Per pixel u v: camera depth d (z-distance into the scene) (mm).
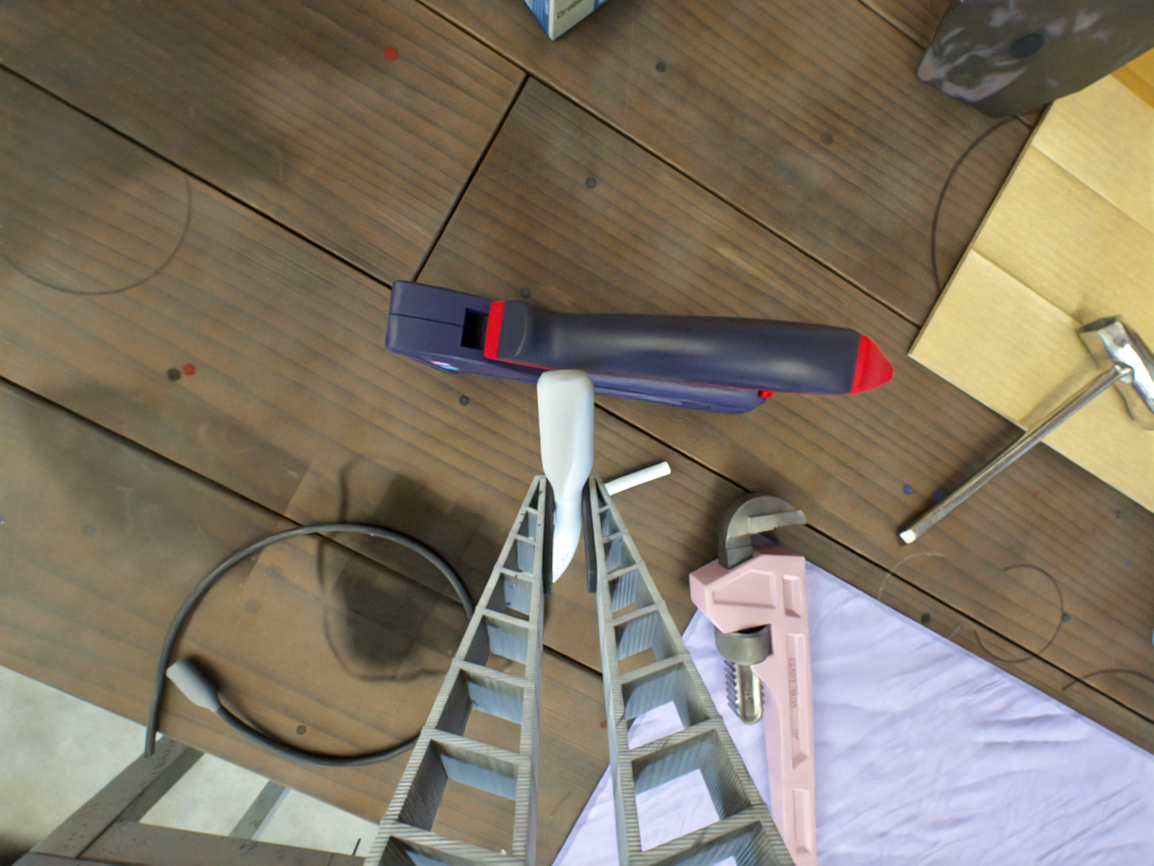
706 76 232
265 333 220
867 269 246
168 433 218
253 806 718
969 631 265
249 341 219
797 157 239
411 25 217
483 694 66
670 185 234
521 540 88
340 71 216
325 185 218
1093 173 251
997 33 208
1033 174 248
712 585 219
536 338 130
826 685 257
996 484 261
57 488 215
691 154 234
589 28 225
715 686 251
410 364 227
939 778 268
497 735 242
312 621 230
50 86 205
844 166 242
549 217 229
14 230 207
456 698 63
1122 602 274
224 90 212
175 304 215
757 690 232
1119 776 280
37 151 206
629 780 51
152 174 211
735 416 244
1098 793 279
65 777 1125
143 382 216
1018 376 254
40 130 205
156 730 224
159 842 366
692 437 243
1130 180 253
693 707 62
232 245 216
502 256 228
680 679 66
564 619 242
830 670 257
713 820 256
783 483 249
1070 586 270
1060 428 258
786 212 240
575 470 93
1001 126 248
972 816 272
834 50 237
